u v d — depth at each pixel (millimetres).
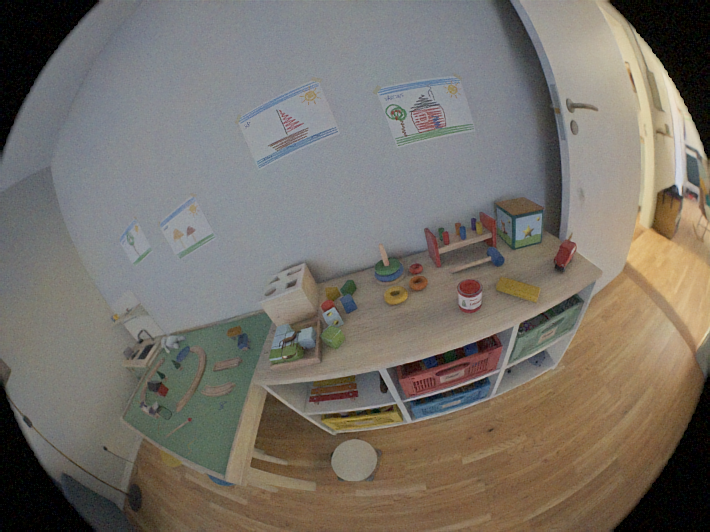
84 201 554
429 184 663
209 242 762
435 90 491
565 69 215
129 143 482
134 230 703
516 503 249
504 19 258
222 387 572
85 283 796
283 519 421
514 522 182
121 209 637
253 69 439
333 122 559
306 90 499
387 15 341
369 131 577
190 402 546
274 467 669
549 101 428
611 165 350
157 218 688
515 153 576
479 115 522
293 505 488
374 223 738
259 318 890
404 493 470
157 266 818
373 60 447
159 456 667
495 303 455
